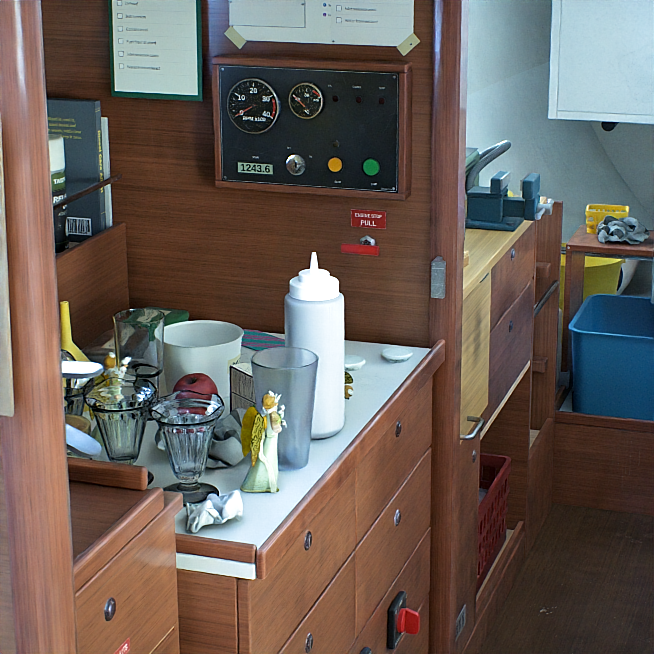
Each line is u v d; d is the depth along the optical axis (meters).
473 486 3.197
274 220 2.675
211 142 2.670
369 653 2.366
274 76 2.560
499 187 3.257
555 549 3.881
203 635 1.917
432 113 2.526
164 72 2.640
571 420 4.059
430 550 2.747
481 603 3.399
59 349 0.994
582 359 4.050
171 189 2.719
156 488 1.782
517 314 3.462
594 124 5.888
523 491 3.764
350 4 2.524
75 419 2.011
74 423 1.998
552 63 3.760
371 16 2.519
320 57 2.567
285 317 2.203
